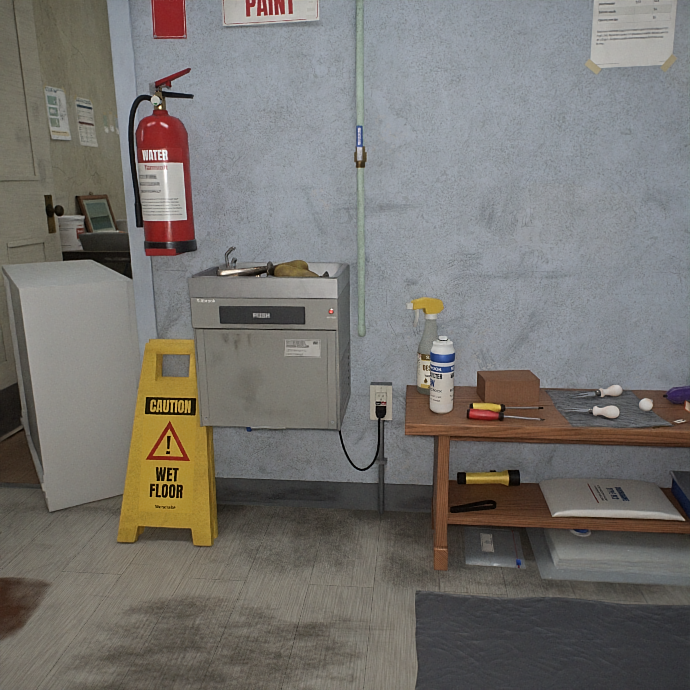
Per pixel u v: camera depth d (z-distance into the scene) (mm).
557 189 1859
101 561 1889
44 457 2121
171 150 1788
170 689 1409
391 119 1857
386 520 2101
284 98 1872
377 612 1653
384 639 1555
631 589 1735
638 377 1970
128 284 2149
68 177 3740
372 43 1812
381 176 1899
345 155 1894
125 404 2227
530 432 1684
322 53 1831
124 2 1838
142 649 1531
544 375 1997
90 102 3979
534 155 1842
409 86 1830
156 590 1752
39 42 3433
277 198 1945
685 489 1956
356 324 2017
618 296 1916
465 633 1563
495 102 1818
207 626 1608
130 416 2244
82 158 3895
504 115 1824
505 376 1883
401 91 1835
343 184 1915
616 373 1973
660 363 1953
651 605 1653
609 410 1705
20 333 2449
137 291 2049
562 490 1923
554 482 1980
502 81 1802
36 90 2936
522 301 1948
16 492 2319
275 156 1915
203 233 1994
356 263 1970
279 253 1986
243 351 1741
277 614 1650
